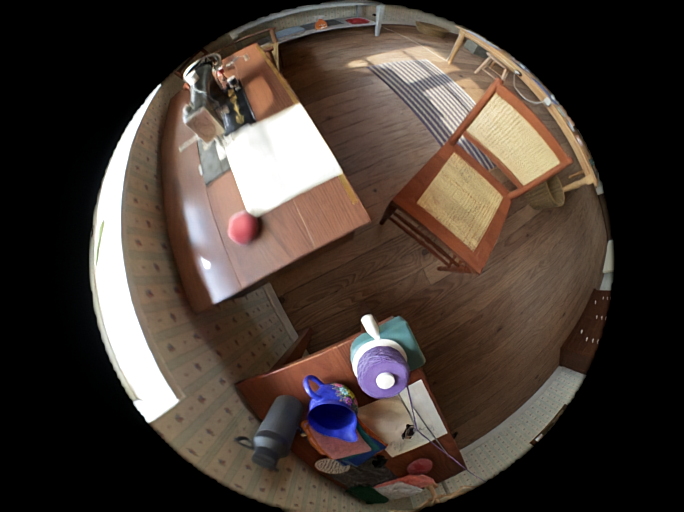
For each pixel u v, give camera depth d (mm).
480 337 1225
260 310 970
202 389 378
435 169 797
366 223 477
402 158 1257
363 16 1126
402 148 1259
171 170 478
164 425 163
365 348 418
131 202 344
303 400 481
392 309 1227
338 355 486
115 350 268
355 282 1231
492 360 1219
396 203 792
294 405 444
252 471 283
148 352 274
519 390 1210
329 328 1221
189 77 242
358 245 1237
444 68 1299
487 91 445
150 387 270
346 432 374
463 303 1231
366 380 345
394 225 1242
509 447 778
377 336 385
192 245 472
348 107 1267
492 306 1232
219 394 425
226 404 423
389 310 1227
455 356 1220
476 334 1225
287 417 385
